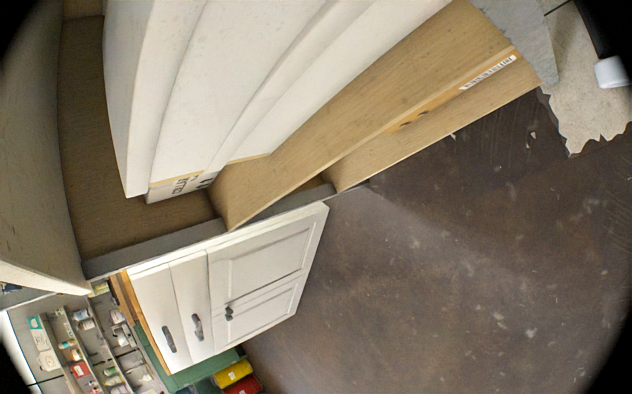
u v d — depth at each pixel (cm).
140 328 207.8
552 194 56.4
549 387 58.7
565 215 54.3
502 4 11.2
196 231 63.5
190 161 33.8
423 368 100.4
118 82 22.7
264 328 146.7
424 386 101.7
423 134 64.3
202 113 25.2
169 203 65.7
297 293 146.3
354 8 18.1
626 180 39.0
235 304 113.7
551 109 51.5
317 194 85.8
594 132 43.7
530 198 61.4
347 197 110.0
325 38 20.9
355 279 117.8
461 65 22.4
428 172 83.2
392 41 25.6
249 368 256.5
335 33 20.6
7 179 14.1
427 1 19.9
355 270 116.5
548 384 59.1
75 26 59.8
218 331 117.8
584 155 47.6
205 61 18.6
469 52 21.3
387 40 25.1
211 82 21.4
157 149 27.1
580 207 50.8
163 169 32.1
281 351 193.1
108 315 235.6
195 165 35.7
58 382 172.5
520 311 67.5
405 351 106.0
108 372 204.1
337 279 126.3
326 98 34.2
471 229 76.6
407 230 93.6
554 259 57.9
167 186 55.4
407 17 21.8
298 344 170.6
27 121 22.3
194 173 38.0
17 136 17.9
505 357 72.3
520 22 13.9
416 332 99.8
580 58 40.8
